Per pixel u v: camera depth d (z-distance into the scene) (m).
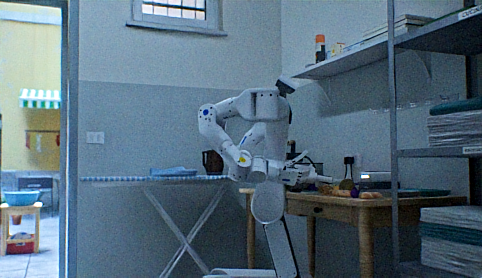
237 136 3.507
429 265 1.730
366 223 1.846
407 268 1.736
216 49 3.478
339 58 2.531
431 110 1.771
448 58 2.134
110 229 3.120
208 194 3.396
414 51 2.334
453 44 1.819
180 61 3.366
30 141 9.985
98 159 3.113
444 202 1.961
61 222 3.292
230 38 3.526
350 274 2.807
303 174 1.980
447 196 2.010
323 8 3.125
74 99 3.063
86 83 3.108
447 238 1.644
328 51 2.907
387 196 1.981
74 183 3.036
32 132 9.995
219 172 3.187
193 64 3.403
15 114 9.899
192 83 3.392
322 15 3.135
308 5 3.309
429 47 1.862
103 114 3.140
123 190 3.165
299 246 3.386
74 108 3.060
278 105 1.999
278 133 2.164
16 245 5.074
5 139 9.802
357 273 2.744
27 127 9.976
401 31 2.082
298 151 3.416
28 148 9.963
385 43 2.232
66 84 3.352
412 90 2.344
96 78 3.135
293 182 1.988
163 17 3.409
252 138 2.443
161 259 3.241
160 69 3.306
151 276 3.208
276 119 1.982
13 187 9.791
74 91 3.065
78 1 3.104
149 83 3.271
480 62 1.974
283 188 2.111
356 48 2.388
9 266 4.405
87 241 3.060
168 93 3.320
